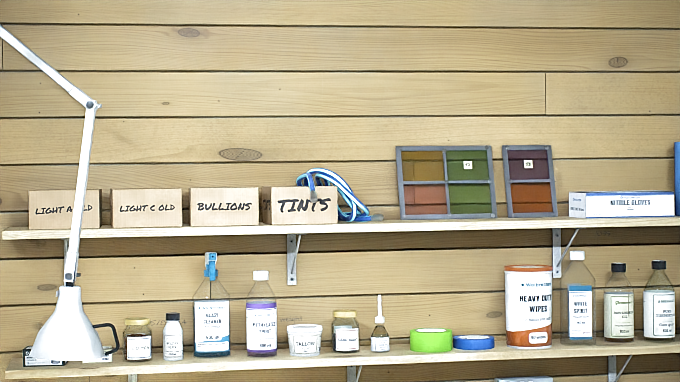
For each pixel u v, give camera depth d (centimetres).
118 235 298.4
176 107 322.1
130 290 320.9
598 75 341.5
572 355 320.5
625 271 331.4
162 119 321.6
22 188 315.9
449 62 334.3
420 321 334.1
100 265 319.5
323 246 329.3
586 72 341.3
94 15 318.3
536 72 338.8
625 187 343.3
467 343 321.0
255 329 310.8
